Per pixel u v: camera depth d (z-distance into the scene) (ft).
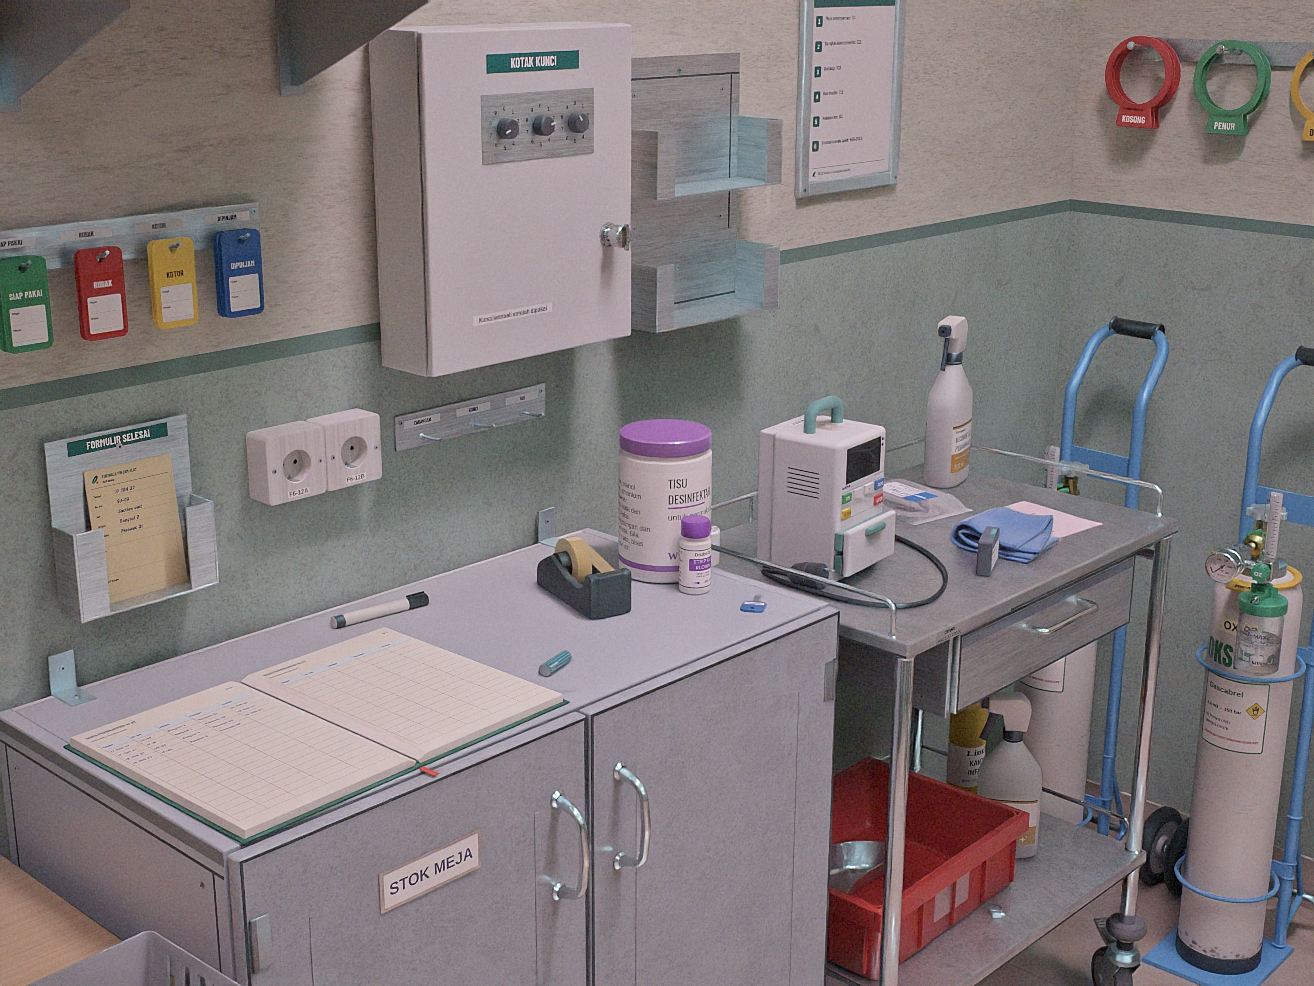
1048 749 10.336
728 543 8.316
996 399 10.570
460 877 5.840
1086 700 10.304
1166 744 11.054
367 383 7.042
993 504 8.935
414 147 6.612
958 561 8.091
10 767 6.096
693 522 7.187
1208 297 10.235
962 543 8.262
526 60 6.844
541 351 7.226
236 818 5.290
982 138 9.891
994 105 9.912
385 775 5.617
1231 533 10.446
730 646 6.765
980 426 10.500
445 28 6.656
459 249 6.793
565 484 7.995
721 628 6.909
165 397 6.377
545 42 6.899
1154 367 10.030
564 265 7.222
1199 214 10.166
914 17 9.199
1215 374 10.305
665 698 6.438
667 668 6.521
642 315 7.861
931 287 9.822
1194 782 9.776
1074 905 8.746
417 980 5.790
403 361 6.931
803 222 8.871
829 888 8.085
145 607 6.497
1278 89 9.696
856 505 7.763
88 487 6.168
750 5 8.249
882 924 7.562
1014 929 8.497
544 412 7.786
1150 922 10.434
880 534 7.856
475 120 6.720
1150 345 10.555
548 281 7.174
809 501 7.716
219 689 6.212
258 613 6.880
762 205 8.609
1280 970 9.949
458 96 6.636
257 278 6.409
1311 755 10.390
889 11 9.004
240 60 6.320
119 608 6.225
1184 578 10.724
